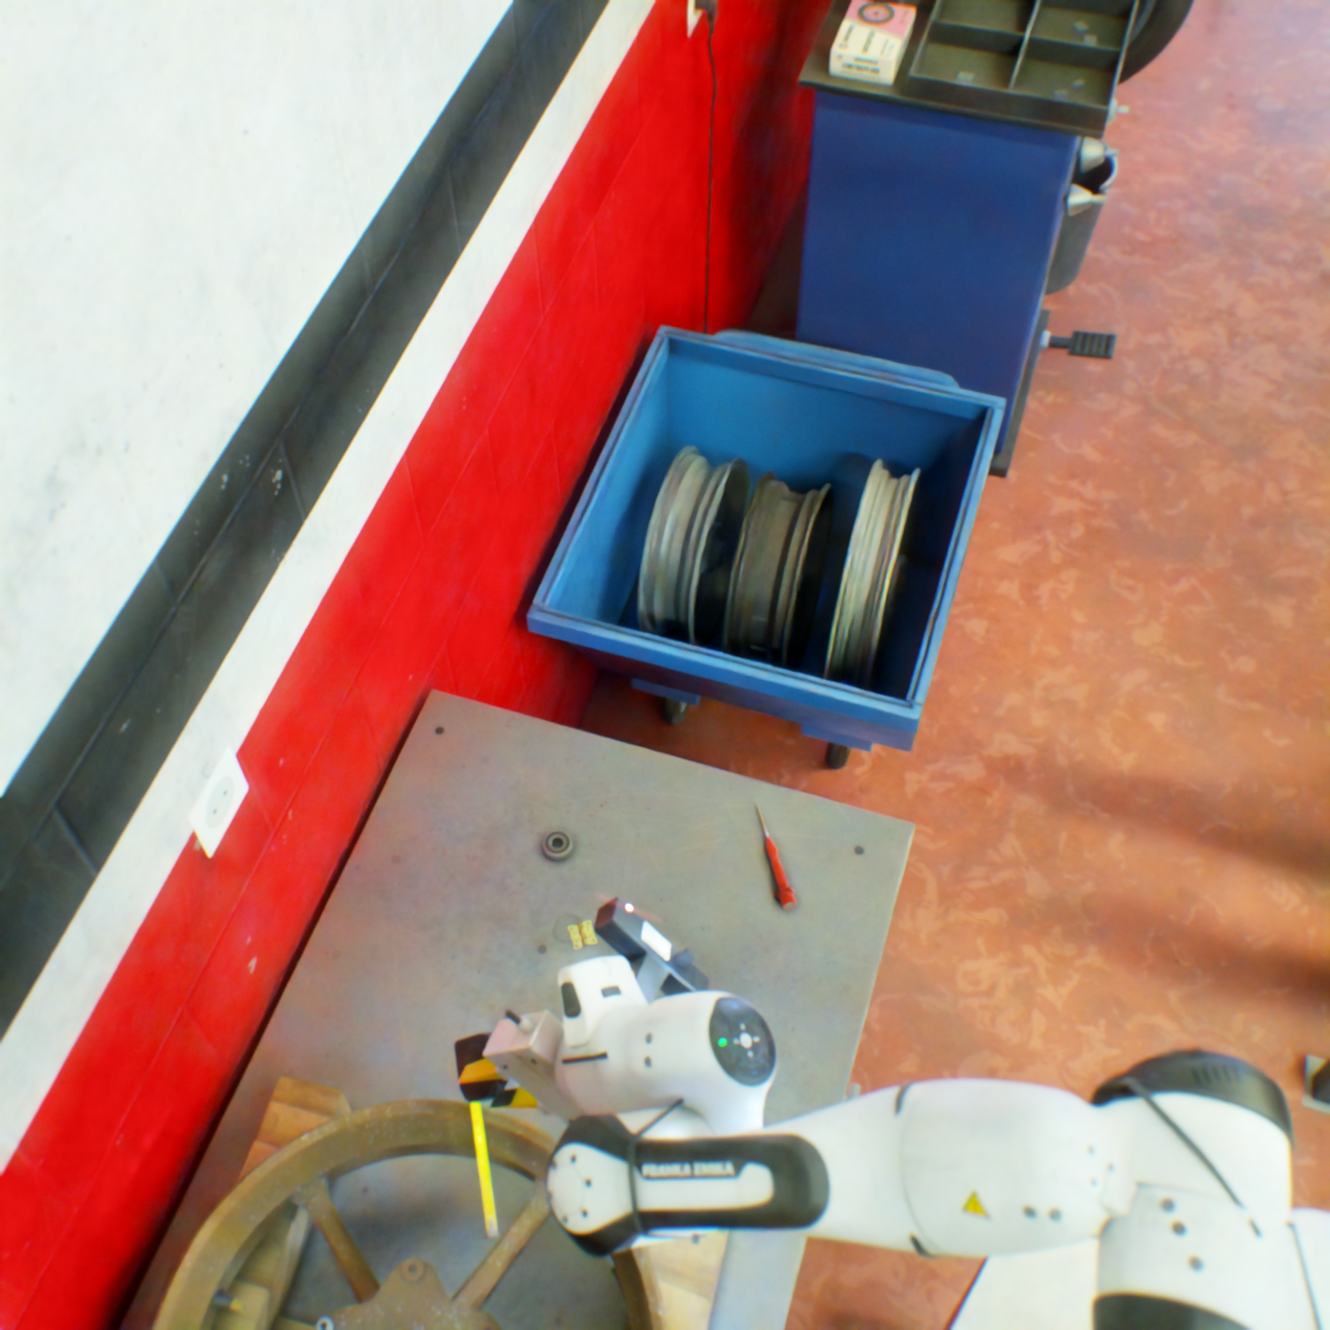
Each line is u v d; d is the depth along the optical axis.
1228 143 3.802
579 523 2.391
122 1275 1.577
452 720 1.979
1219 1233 0.946
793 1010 1.739
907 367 2.606
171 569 1.324
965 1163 0.995
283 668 1.588
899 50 2.595
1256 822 2.735
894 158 2.735
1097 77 2.598
